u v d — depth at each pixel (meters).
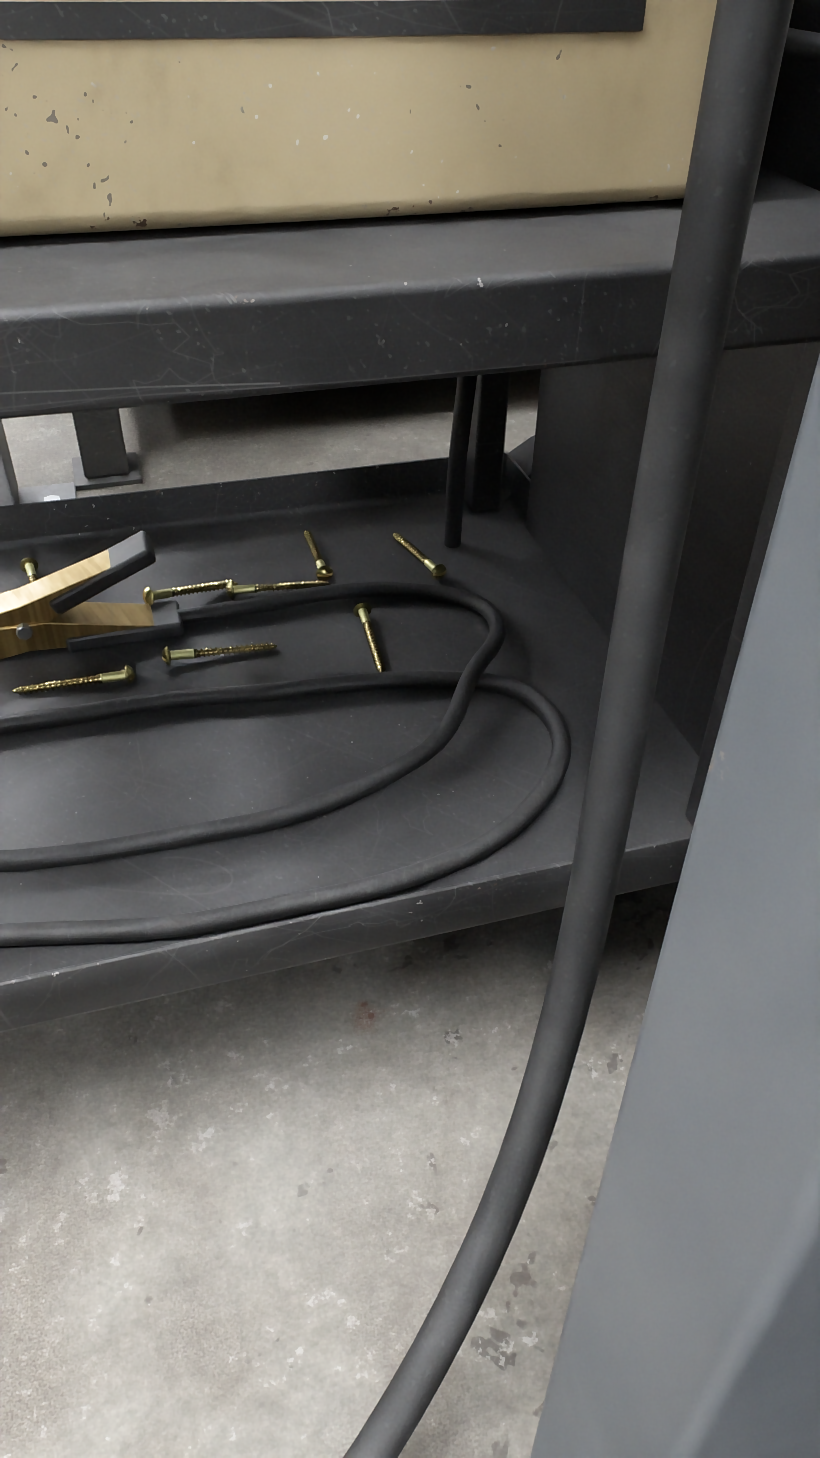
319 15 0.333
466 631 0.714
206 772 0.600
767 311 0.375
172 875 0.539
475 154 0.372
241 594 0.744
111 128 0.336
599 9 0.354
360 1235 0.558
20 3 0.310
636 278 0.354
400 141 0.362
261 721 0.636
